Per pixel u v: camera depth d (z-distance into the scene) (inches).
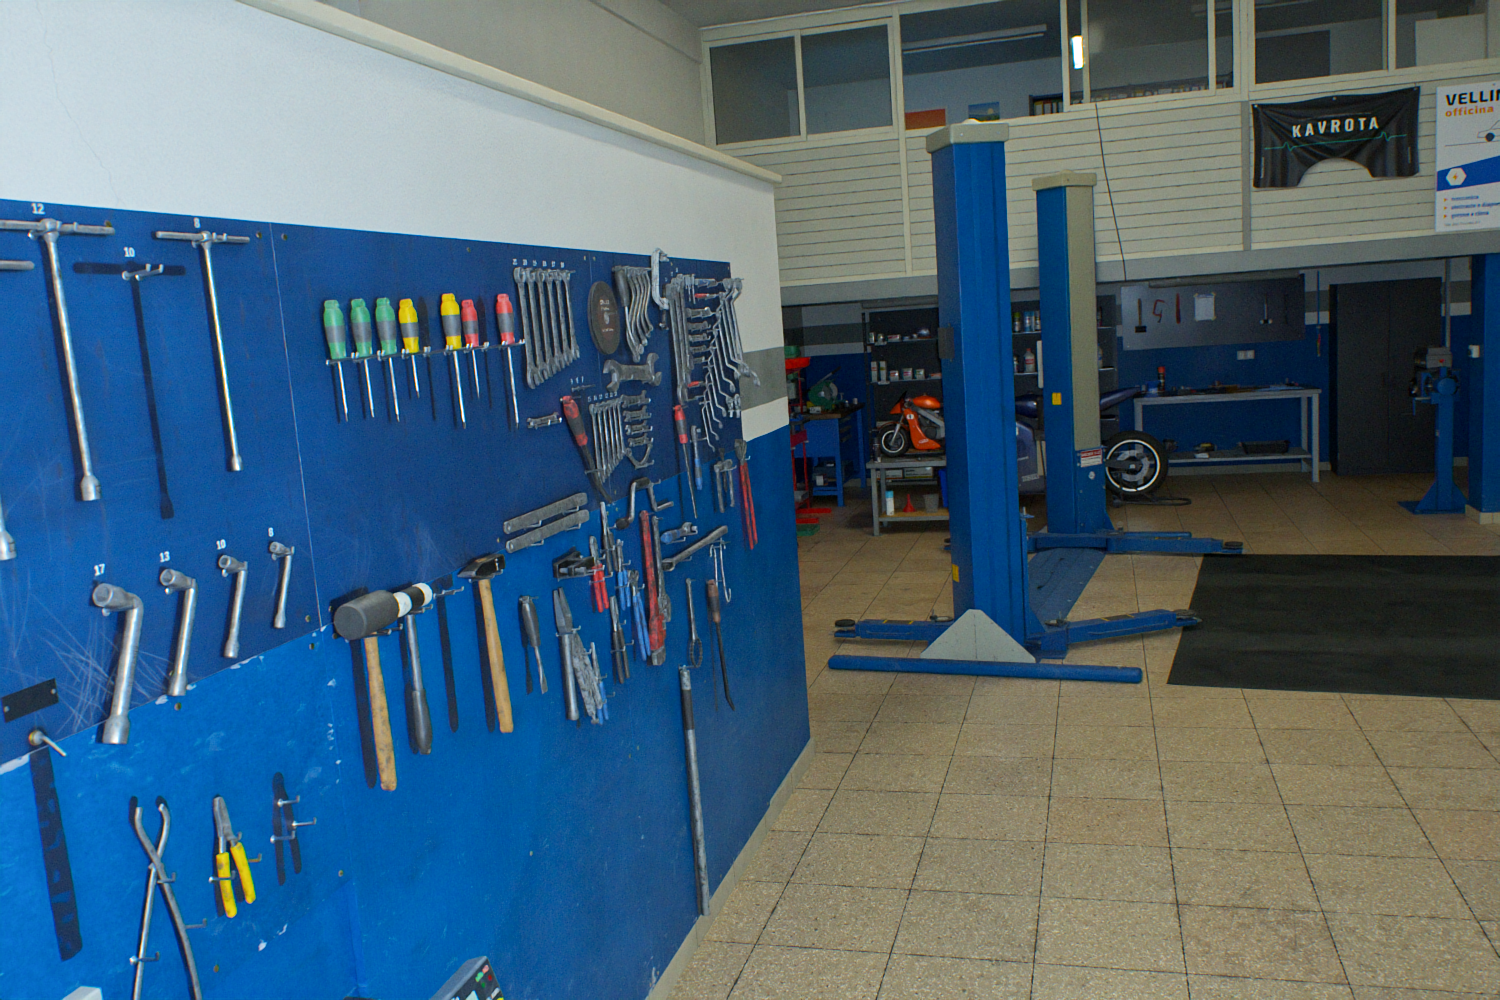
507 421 101.65
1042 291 348.16
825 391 475.05
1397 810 167.54
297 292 75.45
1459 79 333.04
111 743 60.36
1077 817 172.73
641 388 131.59
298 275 75.59
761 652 176.75
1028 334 470.78
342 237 80.13
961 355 237.41
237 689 69.21
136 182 63.98
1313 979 128.60
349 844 78.92
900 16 385.65
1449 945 133.19
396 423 85.62
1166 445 473.52
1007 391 239.61
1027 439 422.92
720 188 164.04
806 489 452.57
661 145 142.17
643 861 128.12
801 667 199.53
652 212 138.53
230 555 68.98
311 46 78.71
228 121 70.94
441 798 89.91
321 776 76.33
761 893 156.78
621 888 122.19
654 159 139.67
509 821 99.93
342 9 200.68
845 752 204.84
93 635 59.49
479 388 97.23
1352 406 445.98
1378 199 342.72
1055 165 363.24
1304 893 146.74
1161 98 352.51
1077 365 344.99
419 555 88.00
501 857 98.45
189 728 65.51
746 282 174.87
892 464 392.46
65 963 57.34
